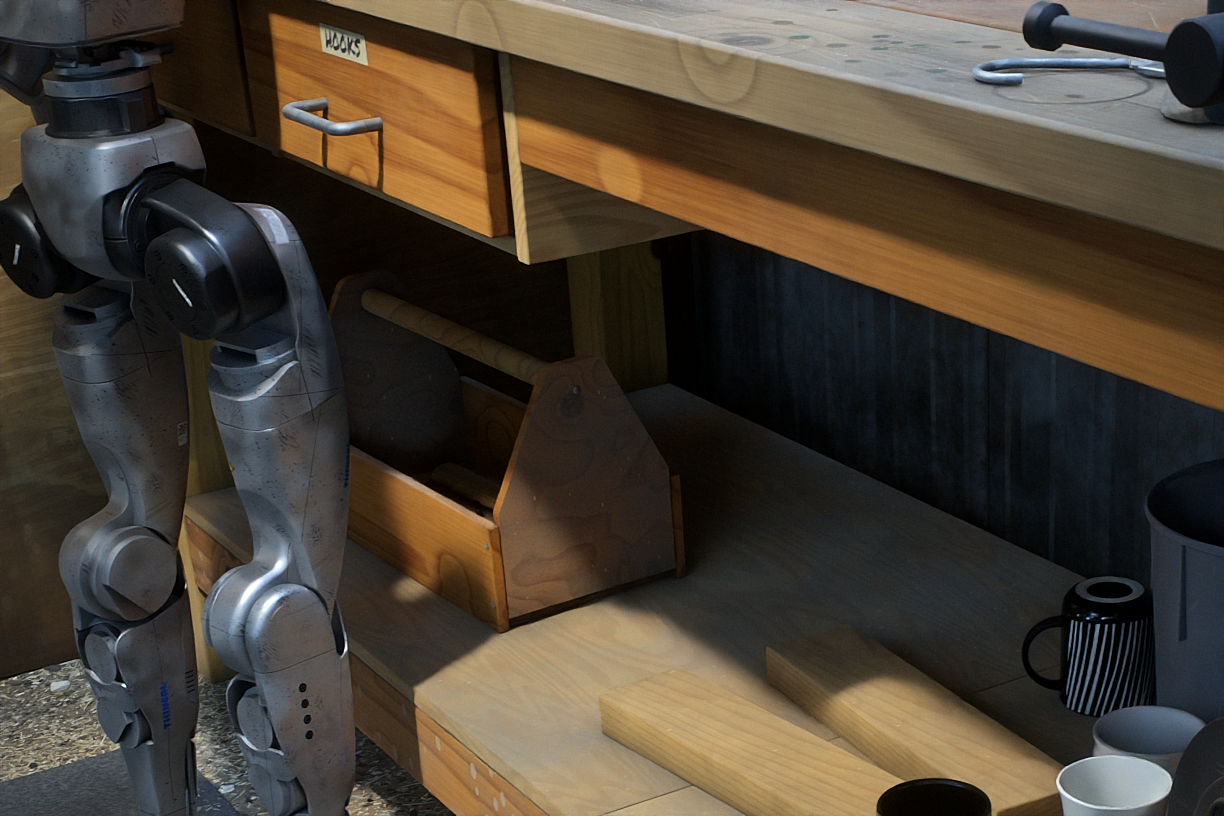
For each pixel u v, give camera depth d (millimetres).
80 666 2807
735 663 2135
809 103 1207
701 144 1391
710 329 3164
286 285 1840
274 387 1862
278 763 1997
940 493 2793
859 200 1262
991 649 2131
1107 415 2489
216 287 1796
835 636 2084
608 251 2790
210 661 2722
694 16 1362
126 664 2126
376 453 2572
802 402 3008
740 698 1979
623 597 2291
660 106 1420
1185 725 1745
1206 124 1024
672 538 2302
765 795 1834
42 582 2759
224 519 2554
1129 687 1978
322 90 1840
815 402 2973
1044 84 1124
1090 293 1114
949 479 2760
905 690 1974
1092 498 2536
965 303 1205
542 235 1646
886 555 2351
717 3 1400
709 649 2167
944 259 1210
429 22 1583
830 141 1201
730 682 2099
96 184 1807
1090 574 2579
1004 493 2669
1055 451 2568
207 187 2680
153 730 2174
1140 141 1001
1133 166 1003
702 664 2138
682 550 2315
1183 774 1477
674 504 2288
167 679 2165
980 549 2351
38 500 2718
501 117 1626
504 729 2038
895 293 1258
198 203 1815
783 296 2964
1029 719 1997
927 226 1214
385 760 2539
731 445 2680
